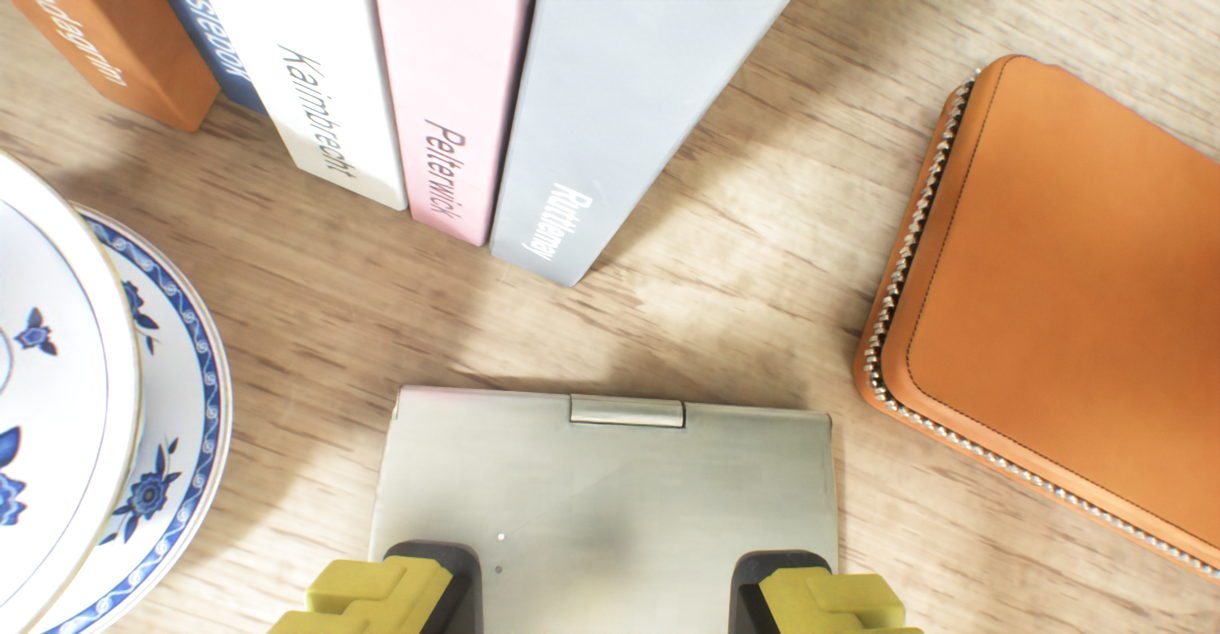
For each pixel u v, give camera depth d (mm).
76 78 153
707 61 73
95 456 97
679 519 159
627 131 92
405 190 155
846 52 201
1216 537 175
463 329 163
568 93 88
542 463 154
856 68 201
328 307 157
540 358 166
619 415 160
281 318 155
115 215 150
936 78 207
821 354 183
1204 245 190
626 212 117
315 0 91
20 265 96
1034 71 187
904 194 198
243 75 143
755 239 184
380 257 162
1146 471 173
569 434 157
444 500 148
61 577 90
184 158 156
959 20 213
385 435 155
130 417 95
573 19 75
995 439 166
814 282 186
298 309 156
